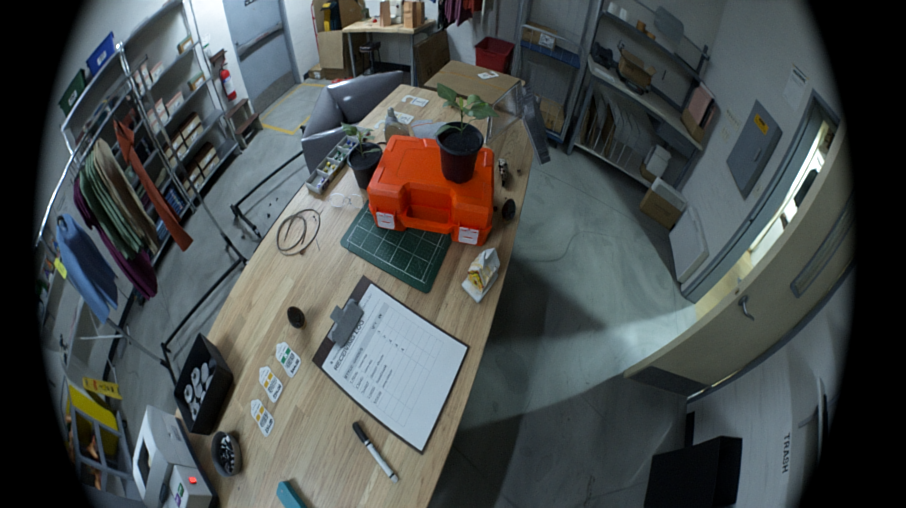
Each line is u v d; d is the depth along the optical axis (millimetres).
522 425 1181
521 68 2667
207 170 1972
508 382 1311
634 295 1593
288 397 441
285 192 2026
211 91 1876
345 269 621
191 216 1863
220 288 1471
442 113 1021
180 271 1488
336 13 2601
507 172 782
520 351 1405
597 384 1272
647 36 1429
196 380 355
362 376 485
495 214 734
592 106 2298
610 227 1945
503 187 795
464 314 574
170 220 807
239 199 1987
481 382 1312
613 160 2255
